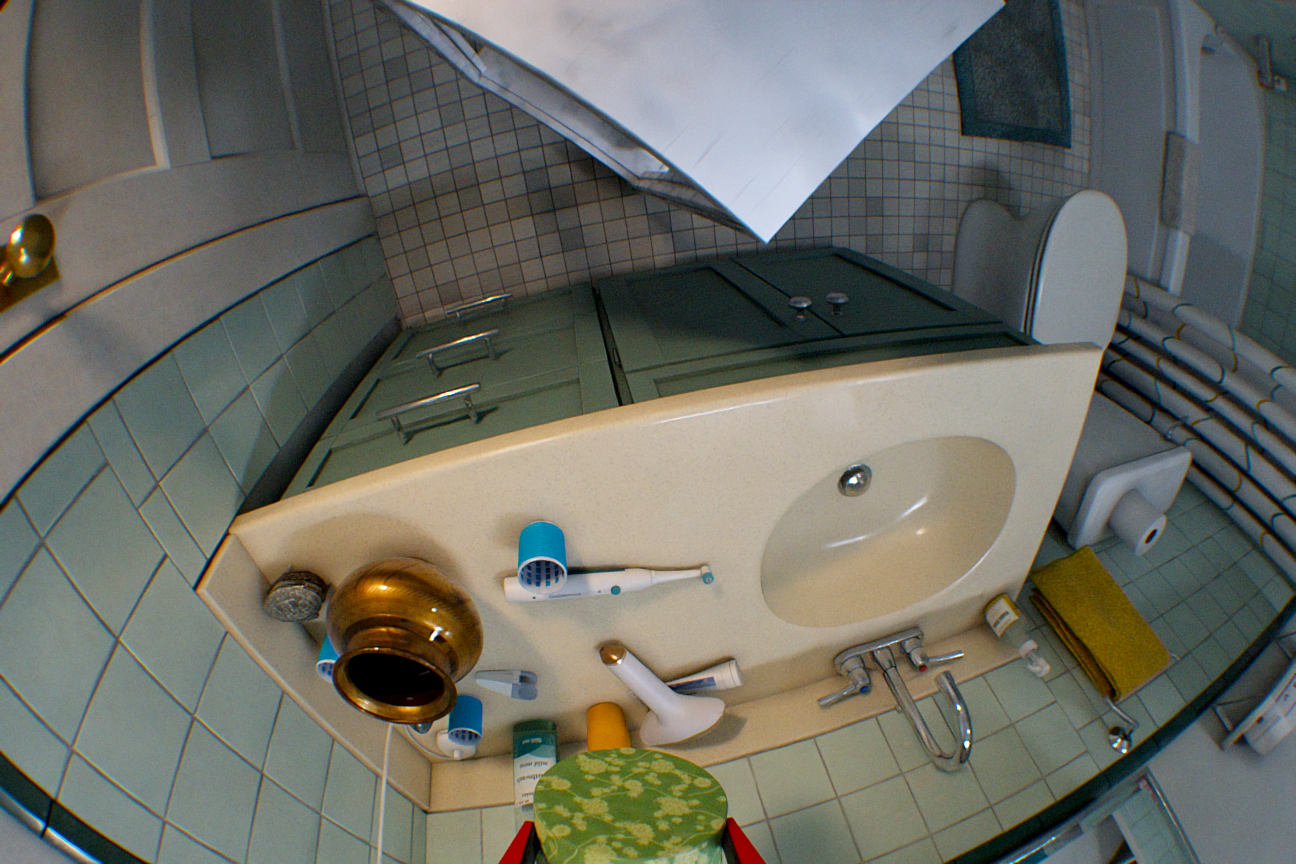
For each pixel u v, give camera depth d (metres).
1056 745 0.666
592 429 0.472
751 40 0.284
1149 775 0.474
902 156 1.044
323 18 0.556
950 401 0.531
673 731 0.687
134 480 0.296
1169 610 0.793
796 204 0.381
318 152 0.665
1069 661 0.776
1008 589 0.814
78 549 0.218
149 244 0.295
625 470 0.506
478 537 0.518
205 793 0.301
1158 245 0.942
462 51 0.516
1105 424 0.995
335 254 0.749
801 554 0.818
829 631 0.754
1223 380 0.822
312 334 0.669
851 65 0.303
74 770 0.161
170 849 0.229
